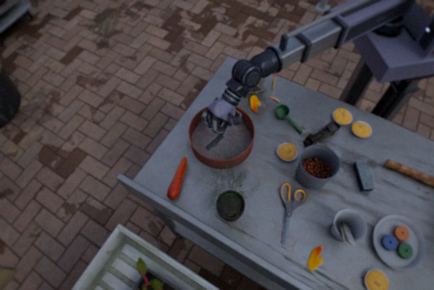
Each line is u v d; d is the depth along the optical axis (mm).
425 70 1058
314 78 2296
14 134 2112
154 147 2025
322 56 2405
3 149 2053
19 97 2233
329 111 1106
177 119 2139
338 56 2407
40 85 2340
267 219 912
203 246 1462
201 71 2364
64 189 1890
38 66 2446
